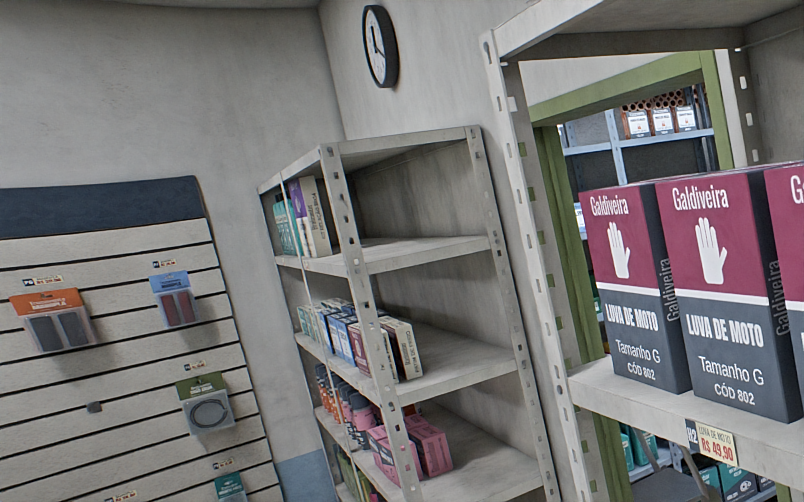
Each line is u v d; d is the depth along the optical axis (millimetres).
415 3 2107
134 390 2749
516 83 835
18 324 2613
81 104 2692
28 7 2654
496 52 789
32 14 2656
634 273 727
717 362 654
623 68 1322
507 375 2144
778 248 546
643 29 925
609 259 766
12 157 2621
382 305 3251
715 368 659
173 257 2803
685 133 3725
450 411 2726
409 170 2465
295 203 2386
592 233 786
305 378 3036
